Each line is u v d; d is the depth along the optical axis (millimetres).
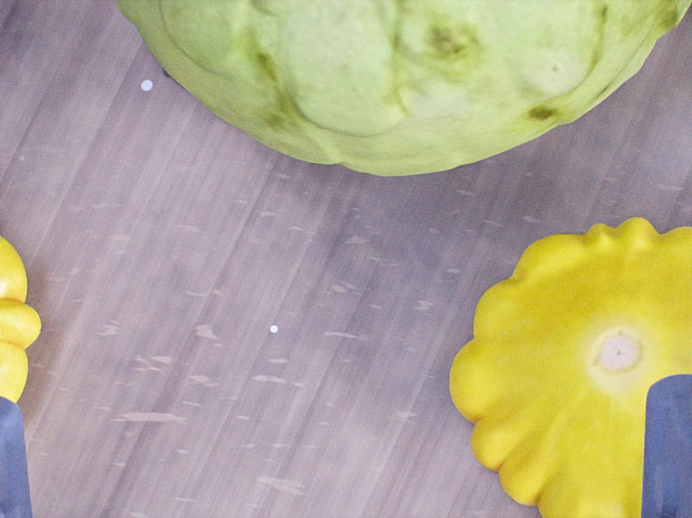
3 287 344
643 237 325
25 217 366
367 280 352
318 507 344
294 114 300
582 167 350
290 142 310
